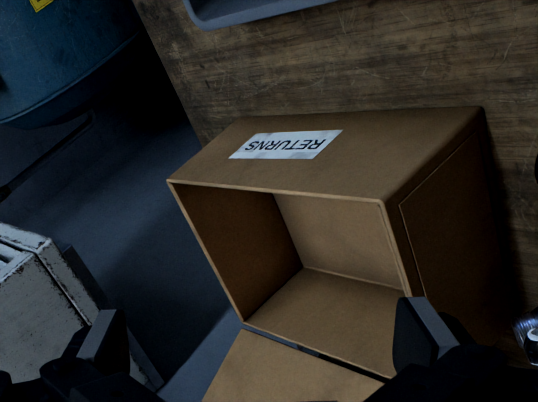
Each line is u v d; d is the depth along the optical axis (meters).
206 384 1.042
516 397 0.137
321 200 0.649
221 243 0.694
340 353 0.630
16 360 0.932
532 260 0.502
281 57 0.555
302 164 0.512
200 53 0.637
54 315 0.940
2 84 1.544
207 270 1.304
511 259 0.518
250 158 0.571
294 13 0.510
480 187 0.465
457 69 0.436
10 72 1.515
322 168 0.490
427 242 0.454
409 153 0.442
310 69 0.539
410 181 0.427
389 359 0.592
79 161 2.200
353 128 0.512
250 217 0.703
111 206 1.844
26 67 1.500
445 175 0.441
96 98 1.649
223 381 0.745
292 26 0.521
